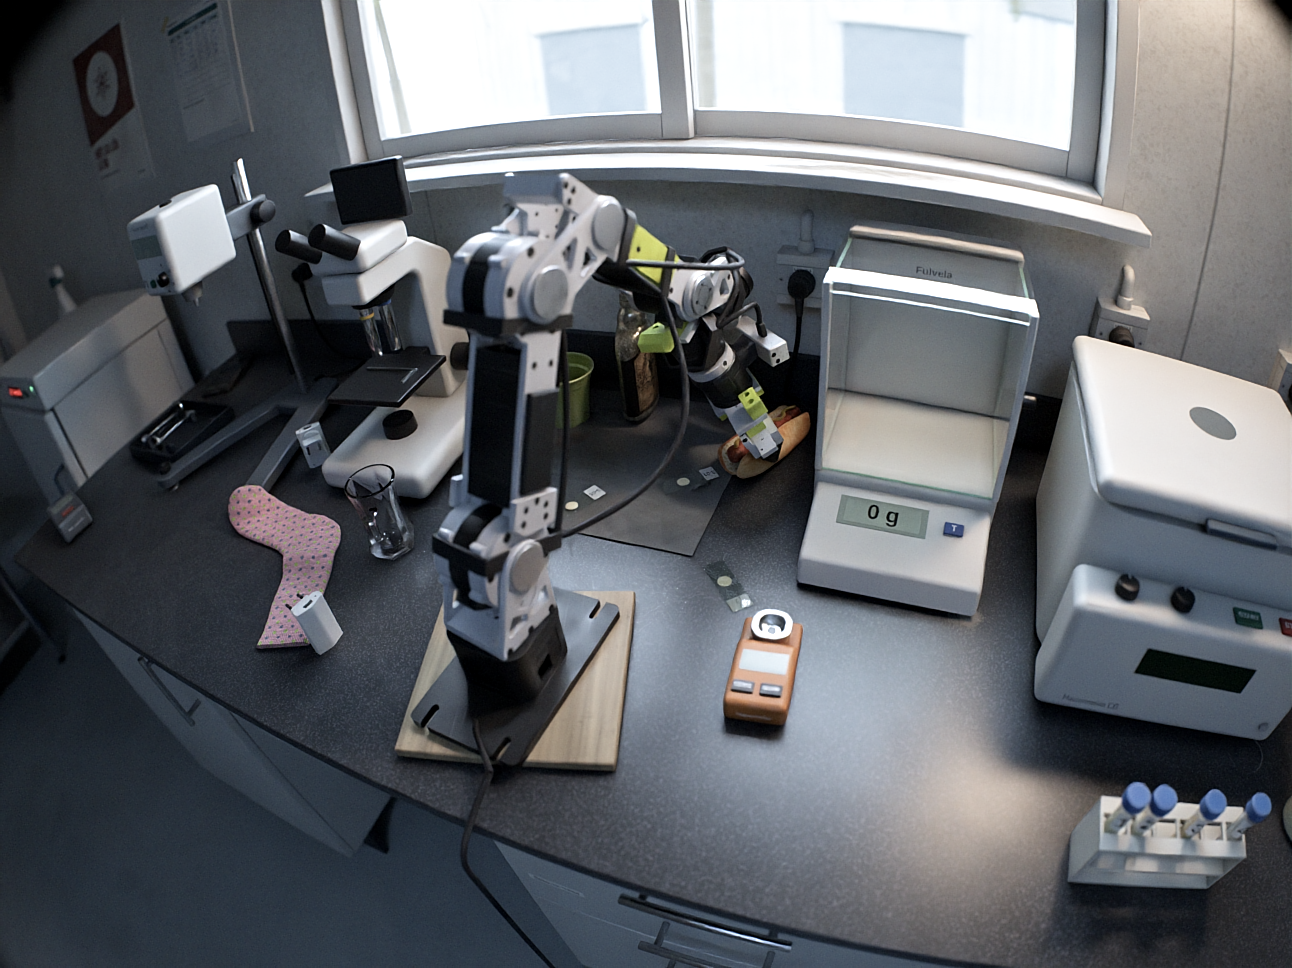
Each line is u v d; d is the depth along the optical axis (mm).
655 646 739
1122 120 617
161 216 732
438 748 644
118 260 1422
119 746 1672
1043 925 471
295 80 947
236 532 937
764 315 999
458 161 980
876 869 537
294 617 790
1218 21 466
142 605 833
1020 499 865
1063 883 496
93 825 1455
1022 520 835
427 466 929
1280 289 641
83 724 1727
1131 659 546
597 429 1041
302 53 906
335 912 1346
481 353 559
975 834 547
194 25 889
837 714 659
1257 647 477
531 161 912
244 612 813
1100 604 535
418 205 1060
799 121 846
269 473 984
